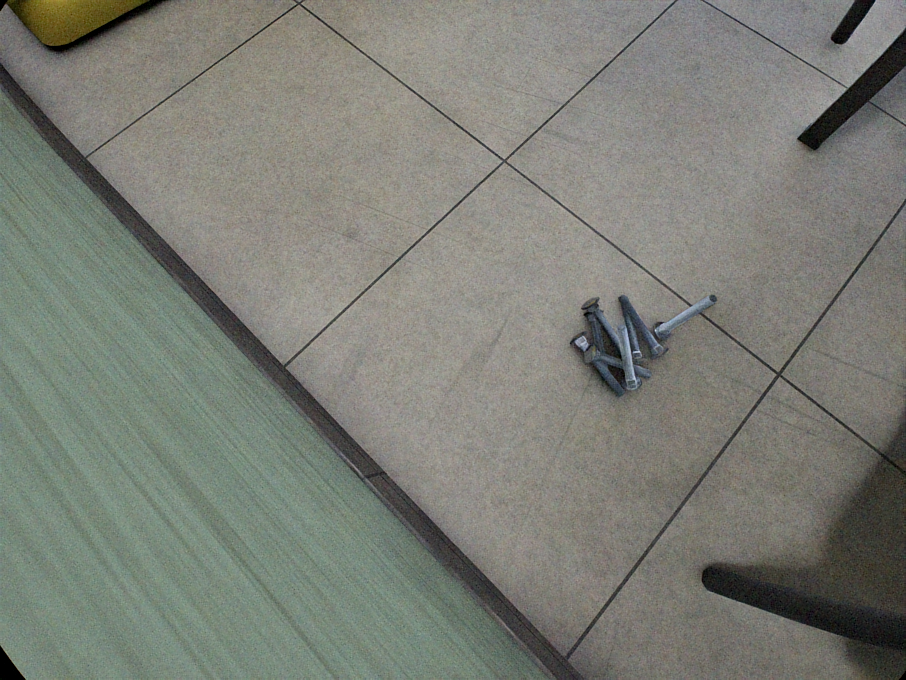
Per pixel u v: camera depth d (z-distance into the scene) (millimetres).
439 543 360
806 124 539
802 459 425
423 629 207
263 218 511
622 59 572
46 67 582
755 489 418
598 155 529
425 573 280
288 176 527
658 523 410
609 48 578
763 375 449
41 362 142
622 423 437
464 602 295
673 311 471
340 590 175
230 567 133
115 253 315
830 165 521
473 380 452
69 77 576
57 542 94
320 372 457
